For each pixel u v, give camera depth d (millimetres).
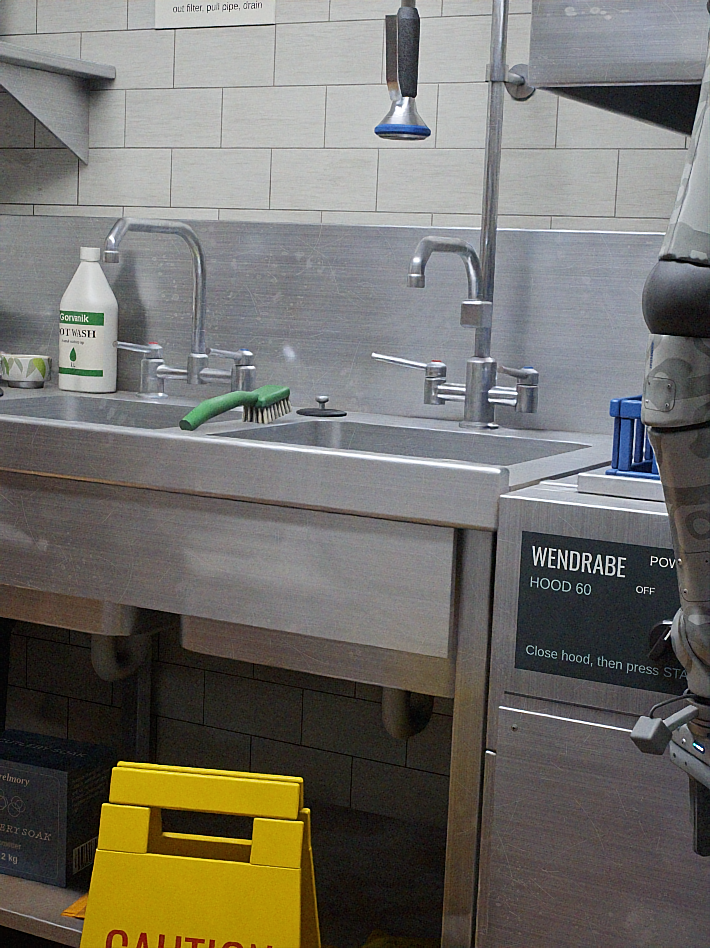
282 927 1600
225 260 2632
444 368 2384
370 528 1792
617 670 1641
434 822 2577
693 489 1305
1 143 2874
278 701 2700
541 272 2367
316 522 1826
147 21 2698
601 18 1588
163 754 2829
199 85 2660
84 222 2764
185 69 2670
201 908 1613
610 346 2326
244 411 2302
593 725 1657
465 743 1780
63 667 2921
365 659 1951
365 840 2462
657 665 1620
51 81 2674
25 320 2848
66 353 2693
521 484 1754
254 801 1622
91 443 1961
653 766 1629
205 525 1901
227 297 2637
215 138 2655
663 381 1289
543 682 1683
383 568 1789
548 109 2369
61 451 1985
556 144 2368
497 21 2282
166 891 1620
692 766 1396
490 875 1732
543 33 1619
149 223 2429
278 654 2011
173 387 2707
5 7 2841
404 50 2029
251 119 2618
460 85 2433
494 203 2316
